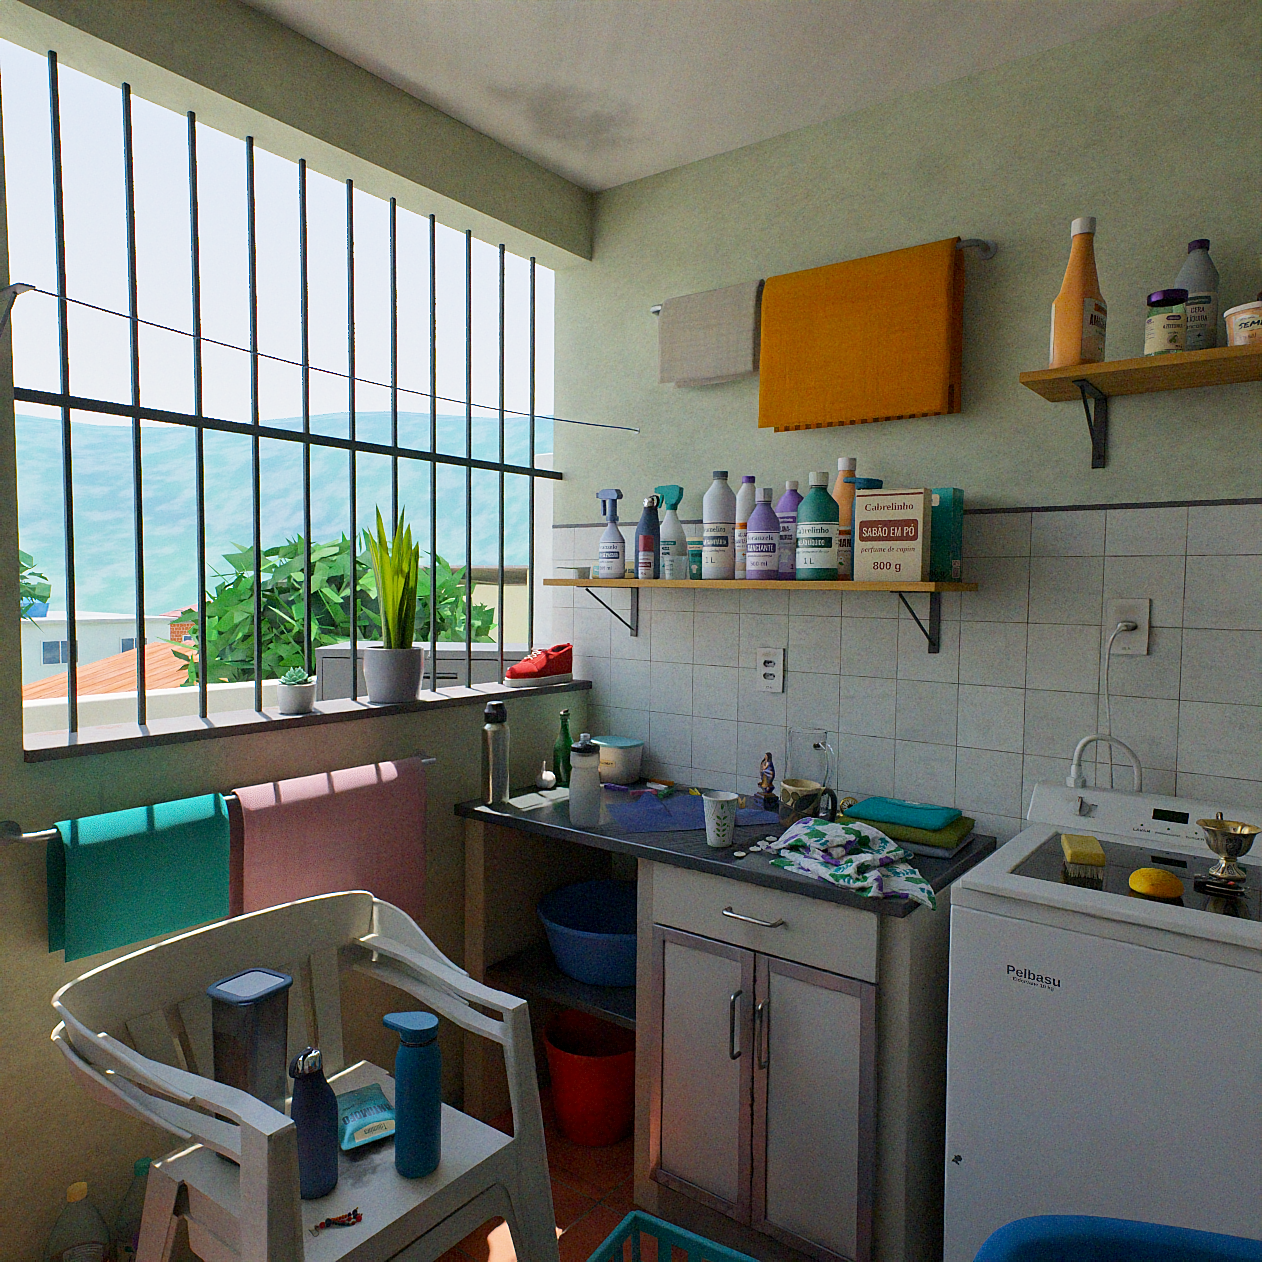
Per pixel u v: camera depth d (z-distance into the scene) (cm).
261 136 209.9
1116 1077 147.0
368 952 198.4
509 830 252.6
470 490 266.3
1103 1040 147.9
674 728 274.7
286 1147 128.2
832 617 243.6
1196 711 196.2
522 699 270.5
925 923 183.3
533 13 197.0
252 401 213.1
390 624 234.7
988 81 216.4
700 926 202.9
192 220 200.5
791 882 187.1
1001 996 156.8
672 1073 209.4
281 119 203.2
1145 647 200.6
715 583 229.5
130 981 159.9
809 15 196.7
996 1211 158.9
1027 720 215.9
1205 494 193.9
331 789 208.3
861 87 224.4
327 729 218.4
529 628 289.2
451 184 241.4
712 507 232.8
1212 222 191.8
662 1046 210.6
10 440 164.9
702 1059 204.5
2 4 165.0
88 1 172.6
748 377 252.1
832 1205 187.3
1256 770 190.5
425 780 229.1
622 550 253.8
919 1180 185.8
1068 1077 151.2
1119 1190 147.5
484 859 245.6
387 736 232.3
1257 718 190.1
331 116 212.9
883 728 236.5
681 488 261.9
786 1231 193.2
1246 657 190.8
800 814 222.1
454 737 250.1
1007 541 217.1
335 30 204.4
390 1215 142.2
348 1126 159.7
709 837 208.5
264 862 195.0
